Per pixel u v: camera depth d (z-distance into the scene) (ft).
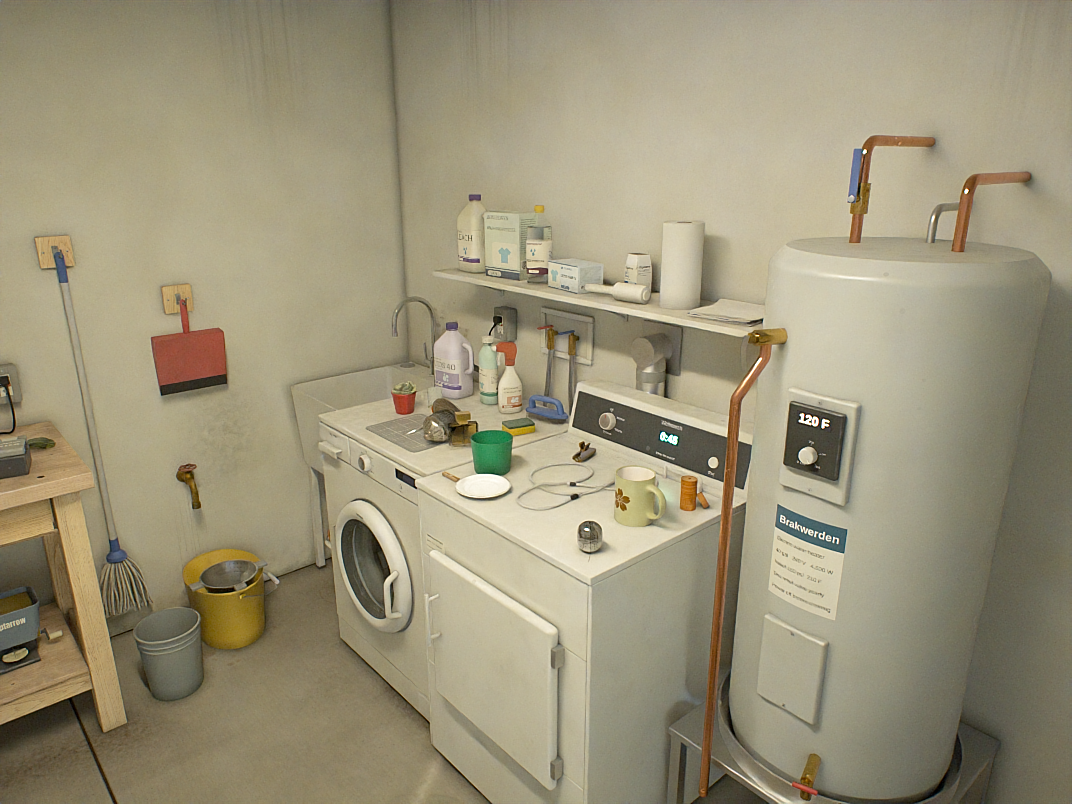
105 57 8.207
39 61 7.839
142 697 8.593
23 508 7.104
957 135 5.370
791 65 6.173
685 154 7.119
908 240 5.257
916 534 4.601
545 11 8.075
